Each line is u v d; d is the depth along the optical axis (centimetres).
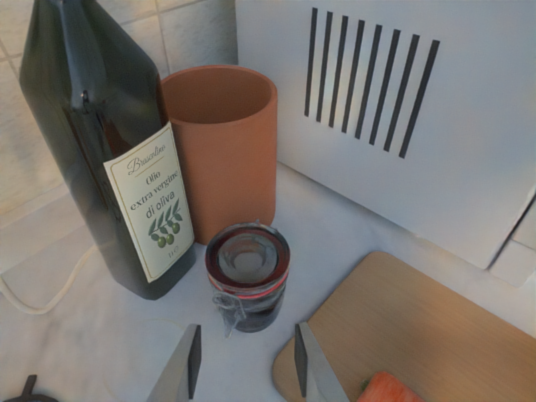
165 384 15.0
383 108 34.0
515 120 27.2
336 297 33.6
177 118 37.9
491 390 27.9
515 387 28.1
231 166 32.0
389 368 29.1
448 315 32.3
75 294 35.7
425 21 27.9
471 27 26.1
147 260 31.1
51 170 38.4
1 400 29.0
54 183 39.3
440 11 26.8
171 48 42.4
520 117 26.9
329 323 31.8
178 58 43.7
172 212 31.3
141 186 27.0
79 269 37.4
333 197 45.4
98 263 38.3
